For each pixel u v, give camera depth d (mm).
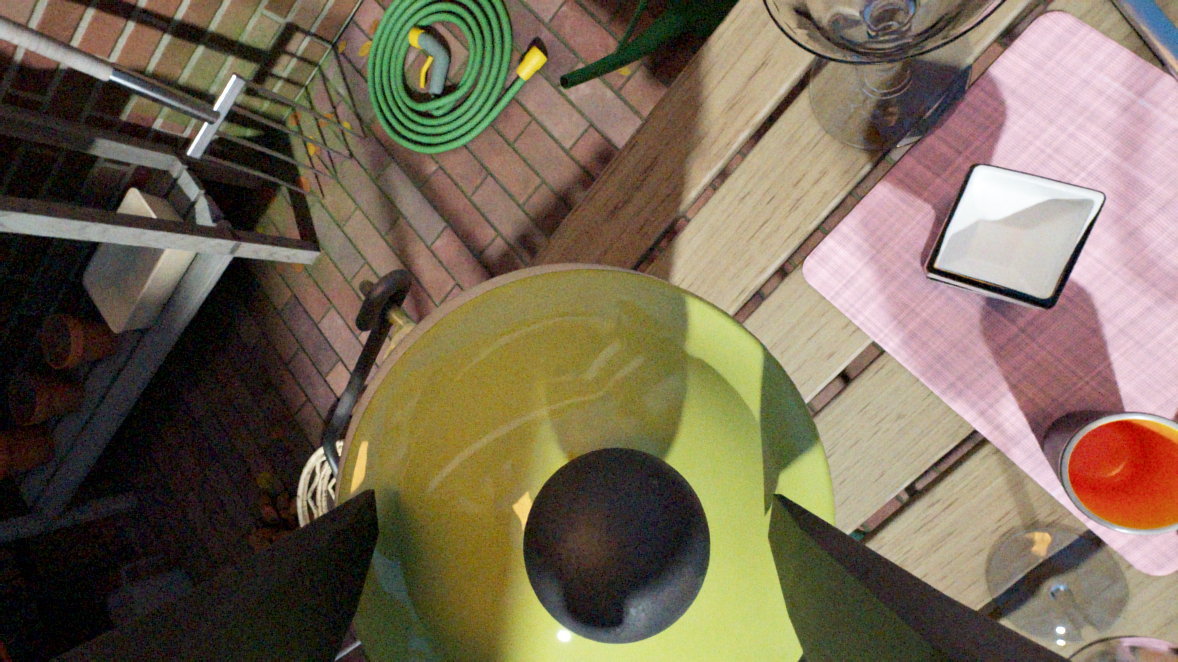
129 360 1404
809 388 362
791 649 129
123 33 1132
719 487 122
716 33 380
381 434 127
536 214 1223
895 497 977
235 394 1585
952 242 285
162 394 1702
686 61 1097
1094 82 304
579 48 1179
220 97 1154
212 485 1633
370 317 165
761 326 373
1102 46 303
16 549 2280
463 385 128
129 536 1775
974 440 934
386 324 180
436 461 123
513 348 130
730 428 128
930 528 338
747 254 375
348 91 1411
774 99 368
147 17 1138
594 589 91
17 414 1426
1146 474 283
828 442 358
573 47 1186
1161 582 299
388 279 160
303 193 1473
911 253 338
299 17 1327
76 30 1082
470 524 117
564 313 133
